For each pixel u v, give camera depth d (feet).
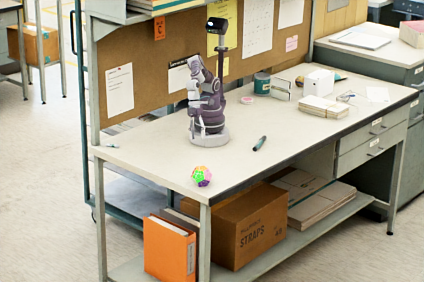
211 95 10.828
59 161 16.915
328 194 13.960
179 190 9.920
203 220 9.861
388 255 13.741
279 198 12.442
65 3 29.238
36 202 15.230
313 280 12.991
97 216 11.370
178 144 11.038
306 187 14.190
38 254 13.541
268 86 12.798
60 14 19.488
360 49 14.081
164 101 11.773
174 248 11.292
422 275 13.191
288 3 13.450
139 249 13.754
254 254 12.314
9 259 13.380
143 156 10.655
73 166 16.706
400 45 14.355
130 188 14.491
